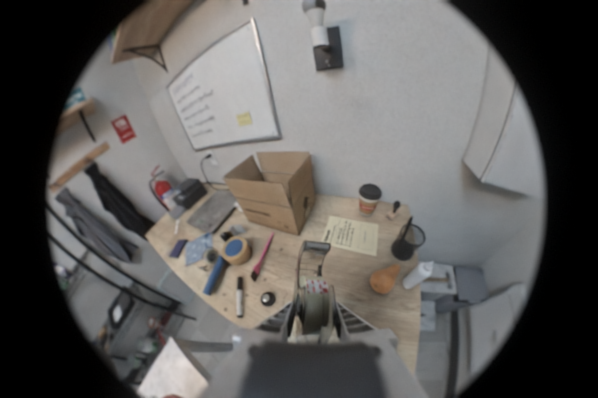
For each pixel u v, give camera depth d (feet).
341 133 1.583
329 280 1.305
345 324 0.252
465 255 1.827
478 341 0.897
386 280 1.000
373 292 1.122
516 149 0.409
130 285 2.294
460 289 1.611
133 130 2.183
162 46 1.213
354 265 1.367
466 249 1.741
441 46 0.538
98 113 1.259
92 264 1.423
